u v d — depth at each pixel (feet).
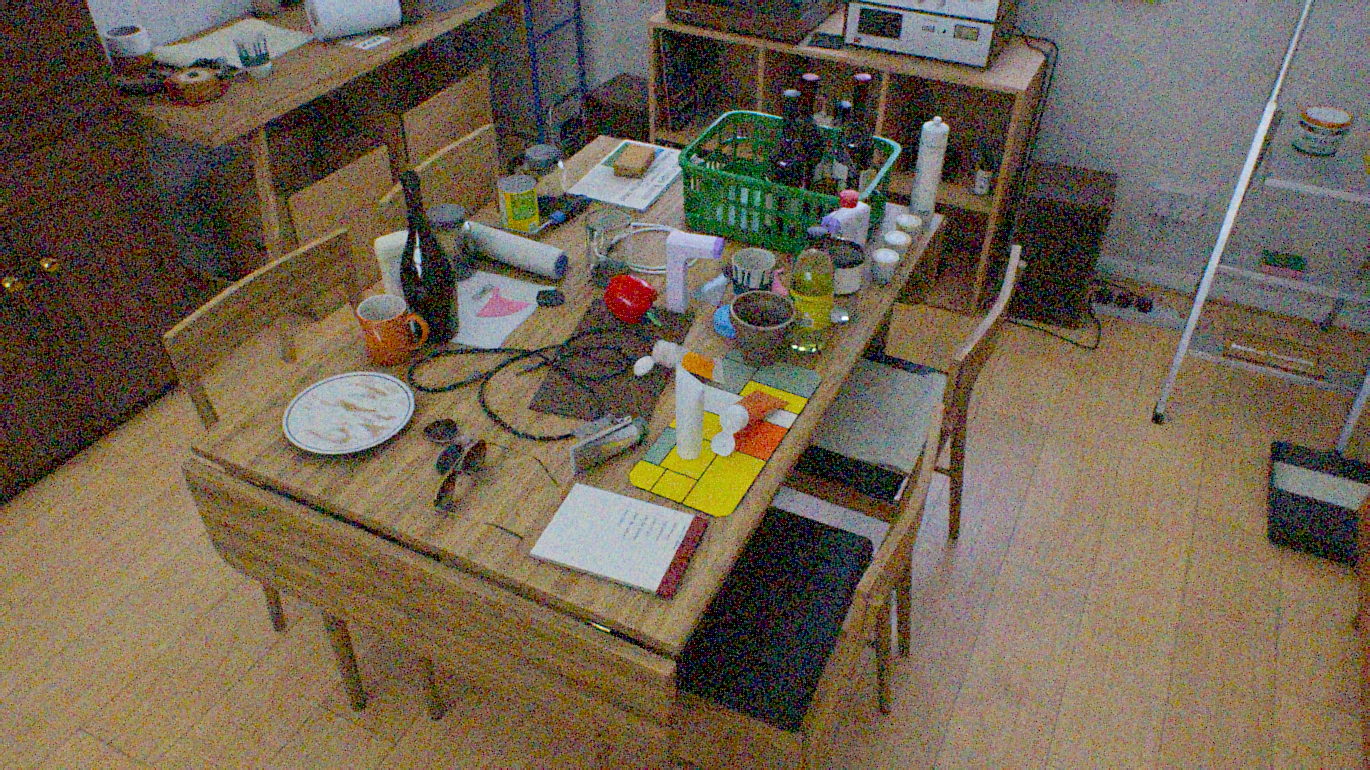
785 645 5.439
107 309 8.406
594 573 4.549
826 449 6.634
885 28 9.590
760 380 5.665
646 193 7.301
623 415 5.409
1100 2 9.695
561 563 4.592
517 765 6.531
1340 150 9.510
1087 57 10.012
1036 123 10.582
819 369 5.763
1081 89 10.201
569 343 5.906
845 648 4.623
